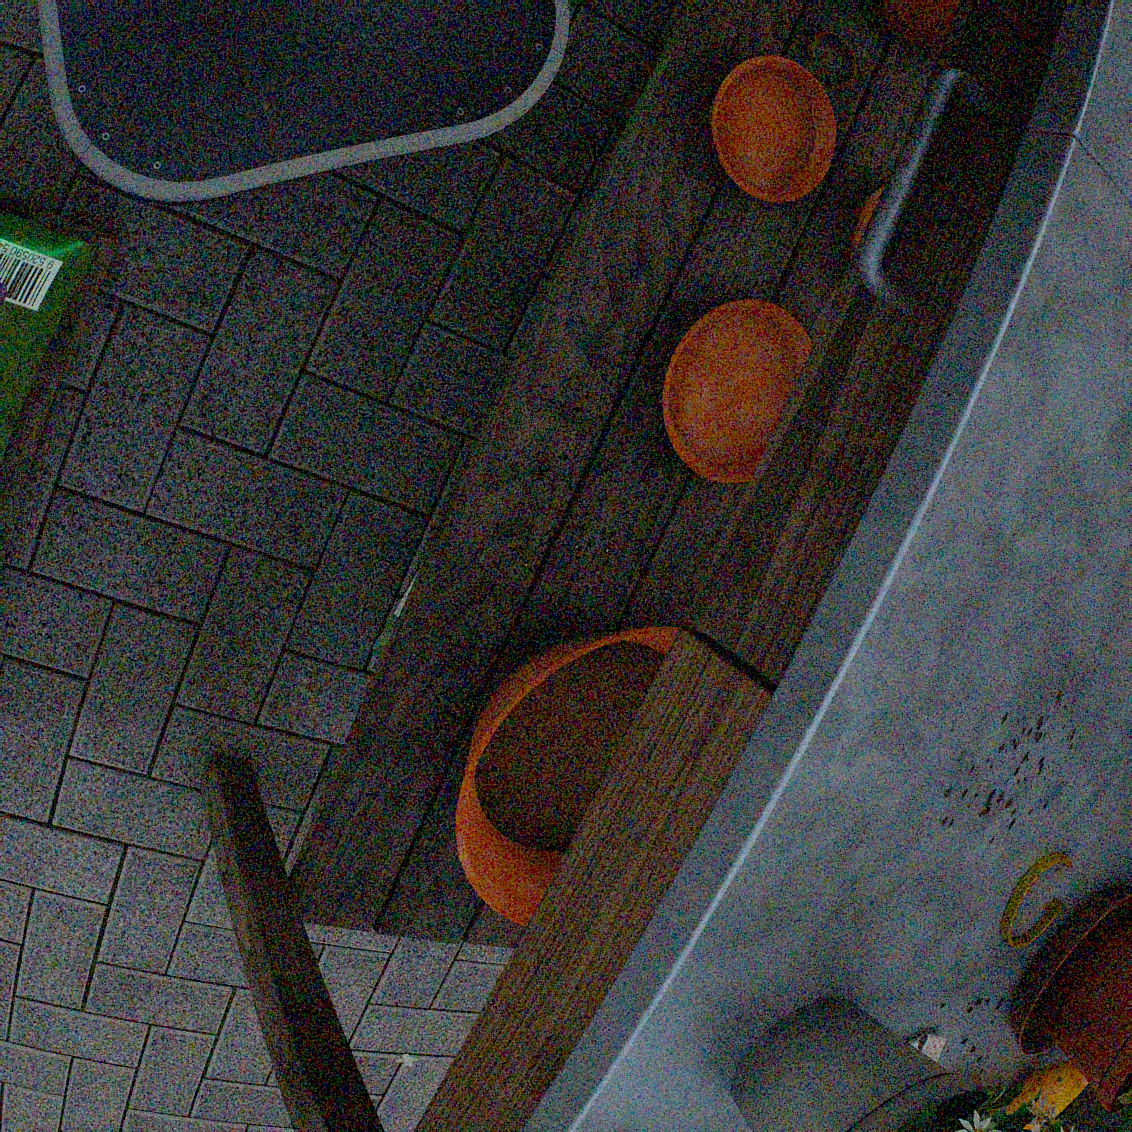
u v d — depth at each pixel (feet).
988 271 1.216
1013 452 1.256
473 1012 5.085
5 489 2.864
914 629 1.281
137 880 3.969
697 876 1.341
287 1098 2.433
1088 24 1.126
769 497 1.623
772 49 3.004
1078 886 1.811
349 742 3.251
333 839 3.319
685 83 2.927
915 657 1.301
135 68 2.280
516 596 3.302
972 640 1.346
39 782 3.641
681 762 1.618
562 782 3.521
